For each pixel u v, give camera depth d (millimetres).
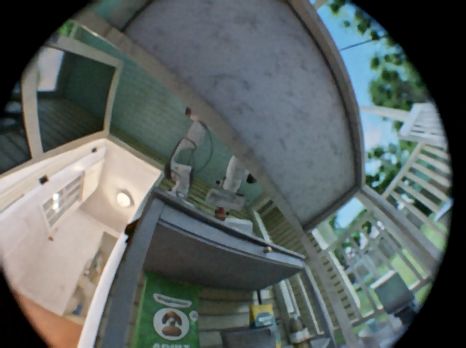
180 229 394
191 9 100
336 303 224
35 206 391
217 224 502
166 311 383
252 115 260
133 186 1734
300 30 123
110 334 85
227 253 472
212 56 178
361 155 285
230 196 668
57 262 983
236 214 1916
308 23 101
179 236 394
